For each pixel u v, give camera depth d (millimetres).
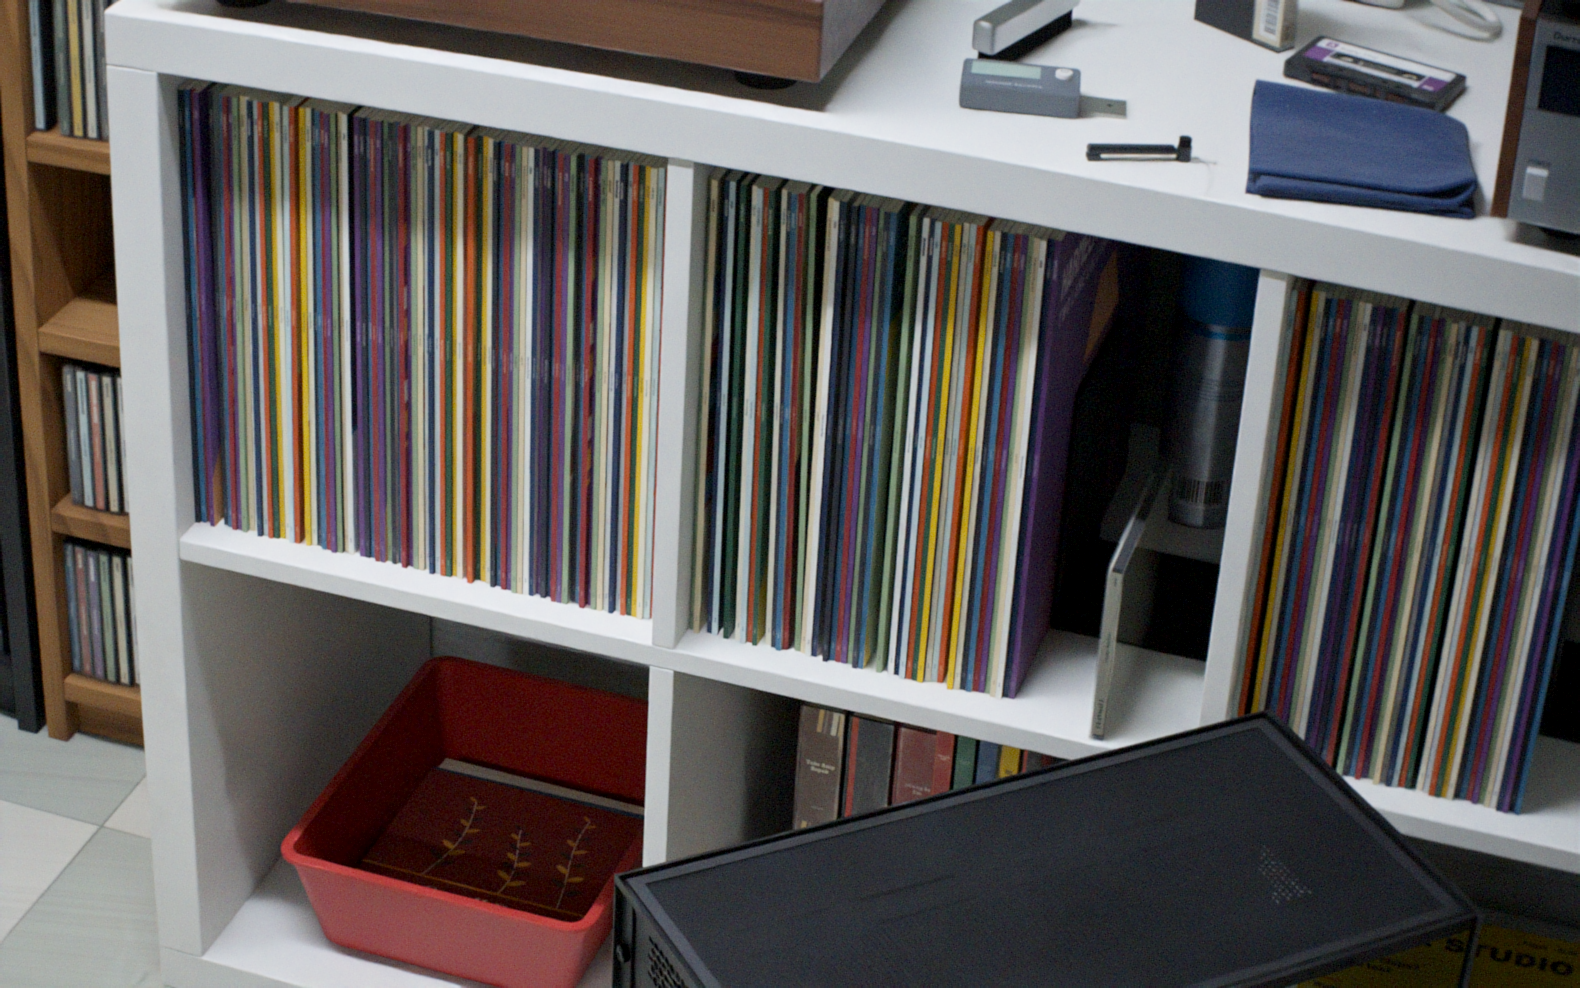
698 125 1835
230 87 1980
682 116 1836
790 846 1690
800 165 1825
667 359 1924
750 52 1813
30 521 2497
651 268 1925
